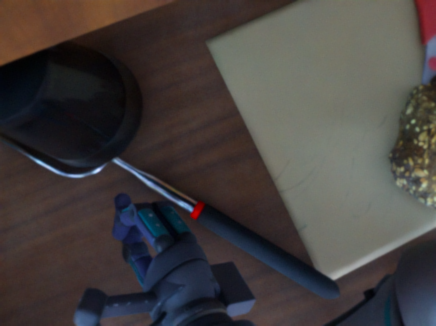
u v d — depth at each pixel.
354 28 0.534
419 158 0.491
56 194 0.504
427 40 0.524
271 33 0.530
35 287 0.493
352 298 0.503
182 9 0.530
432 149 0.488
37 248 0.498
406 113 0.508
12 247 0.497
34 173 0.506
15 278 0.494
